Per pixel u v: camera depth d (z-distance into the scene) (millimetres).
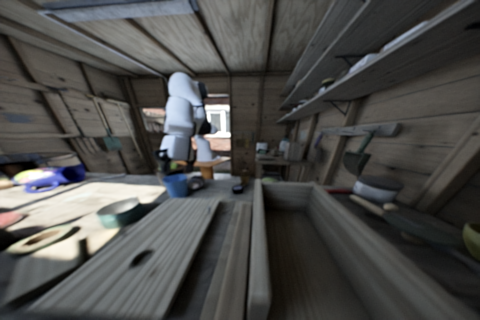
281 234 223
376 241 122
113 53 1267
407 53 266
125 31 964
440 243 193
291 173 1672
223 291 128
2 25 921
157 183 482
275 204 286
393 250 112
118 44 1123
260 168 1072
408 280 94
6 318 130
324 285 148
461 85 308
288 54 1243
